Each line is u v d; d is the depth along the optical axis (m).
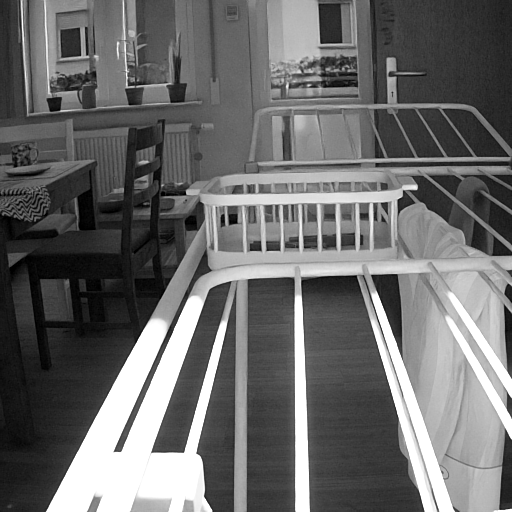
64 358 2.906
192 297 0.525
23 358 2.912
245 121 5.190
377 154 2.839
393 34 2.694
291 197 0.623
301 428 0.329
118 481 0.285
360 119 5.237
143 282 3.943
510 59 2.692
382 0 2.662
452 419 0.729
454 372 0.728
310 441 2.178
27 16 5.119
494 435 0.738
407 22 2.679
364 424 2.265
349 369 2.696
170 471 0.349
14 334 2.123
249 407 2.428
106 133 5.116
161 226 3.593
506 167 1.257
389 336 0.436
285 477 1.982
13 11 4.804
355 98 5.201
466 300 0.711
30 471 2.028
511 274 2.908
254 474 2.005
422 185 2.835
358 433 2.209
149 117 5.210
